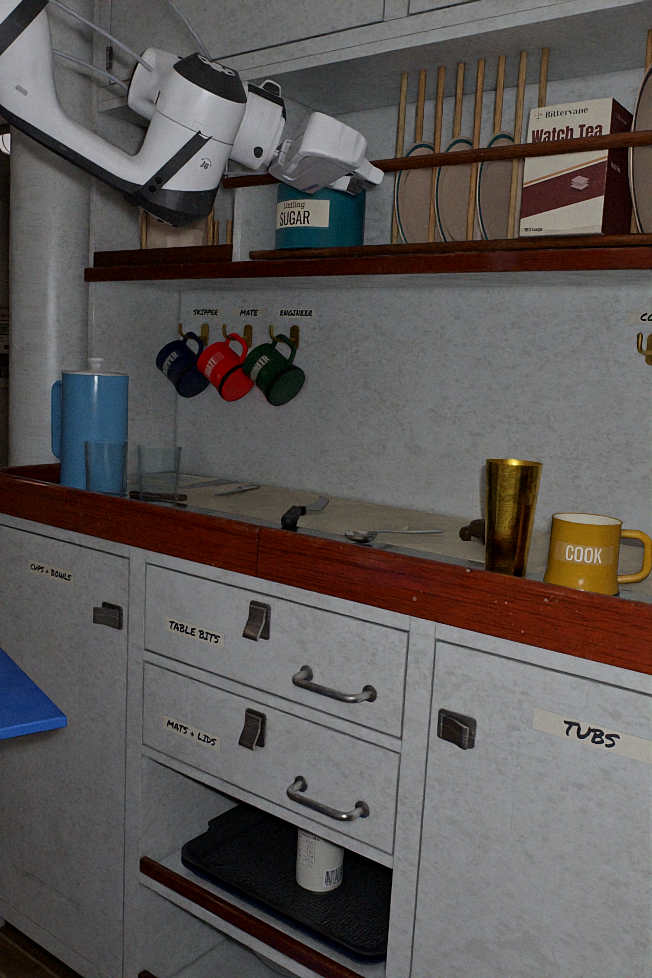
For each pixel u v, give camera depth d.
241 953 1.565
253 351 1.682
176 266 1.556
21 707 0.879
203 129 0.950
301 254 1.429
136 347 1.822
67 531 1.423
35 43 0.870
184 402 1.918
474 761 0.996
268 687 1.180
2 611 1.559
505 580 0.951
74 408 1.564
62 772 1.488
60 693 1.472
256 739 1.185
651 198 1.181
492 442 1.477
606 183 1.116
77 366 1.773
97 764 1.426
